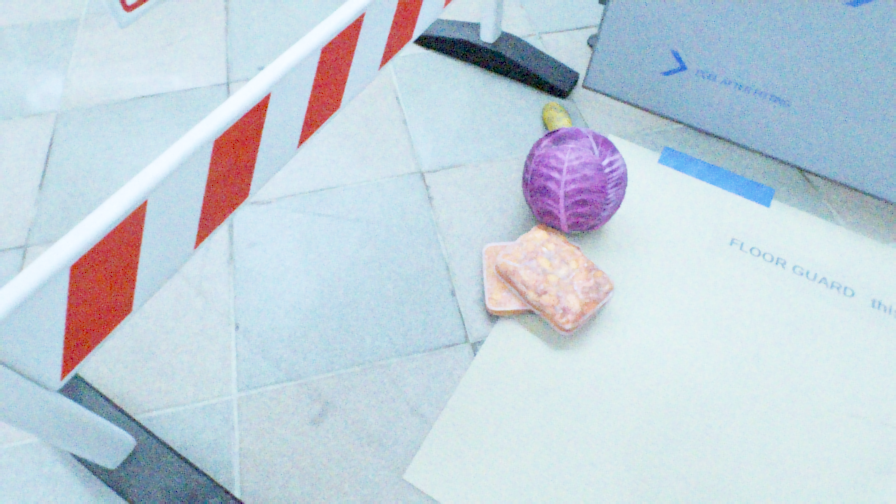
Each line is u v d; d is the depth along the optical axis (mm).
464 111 1051
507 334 784
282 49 1164
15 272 849
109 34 1201
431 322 799
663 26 939
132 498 616
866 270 842
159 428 712
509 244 840
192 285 835
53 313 471
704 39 917
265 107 596
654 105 1033
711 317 797
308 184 949
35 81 1112
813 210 913
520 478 674
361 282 837
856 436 699
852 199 927
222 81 1106
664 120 1037
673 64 969
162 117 1047
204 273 847
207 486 636
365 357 768
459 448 694
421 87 1091
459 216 908
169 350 774
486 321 799
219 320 801
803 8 817
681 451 690
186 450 696
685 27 921
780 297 816
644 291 823
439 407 728
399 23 758
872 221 900
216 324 797
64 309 479
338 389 742
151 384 746
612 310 805
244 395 738
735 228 888
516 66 1071
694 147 997
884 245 869
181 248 576
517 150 993
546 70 1069
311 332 790
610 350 769
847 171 923
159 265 559
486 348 772
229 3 1265
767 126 948
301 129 670
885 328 785
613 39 998
